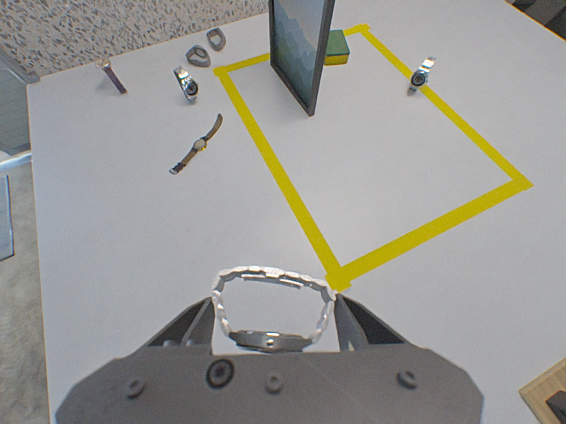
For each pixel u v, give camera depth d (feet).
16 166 4.982
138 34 2.266
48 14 1.904
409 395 0.200
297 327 1.363
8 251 4.244
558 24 6.028
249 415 0.188
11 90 4.126
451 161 1.804
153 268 1.504
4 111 4.329
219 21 2.469
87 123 1.985
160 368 0.221
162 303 1.421
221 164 1.811
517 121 1.954
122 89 2.060
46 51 2.084
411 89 2.077
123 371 0.218
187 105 2.056
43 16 1.901
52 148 1.885
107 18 2.076
